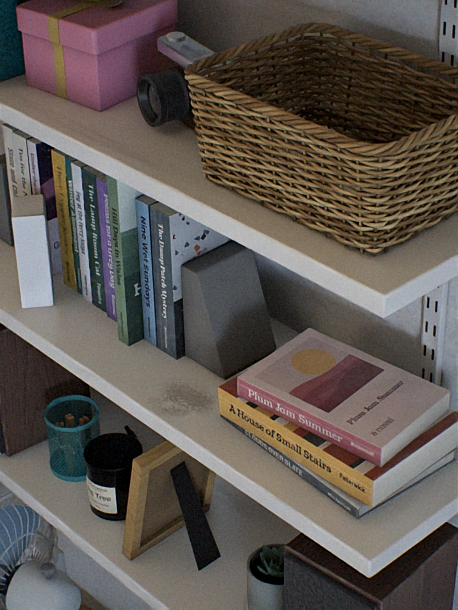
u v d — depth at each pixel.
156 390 1.572
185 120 1.459
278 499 1.398
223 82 1.391
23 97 1.544
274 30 1.514
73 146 1.444
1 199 1.843
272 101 1.390
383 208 1.168
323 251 1.216
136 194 1.562
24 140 1.717
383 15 1.375
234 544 1.795
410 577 1.420
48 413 1.976
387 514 1.372
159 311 1.613
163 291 1.589
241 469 1.442
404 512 1.373
